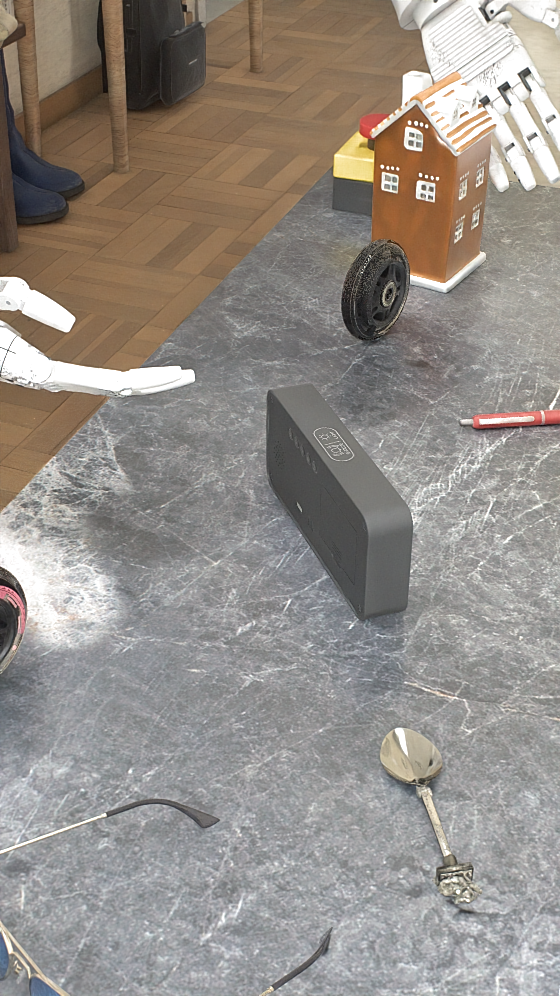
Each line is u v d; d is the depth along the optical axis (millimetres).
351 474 840
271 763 749
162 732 768
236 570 887
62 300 2867
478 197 1216
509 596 869
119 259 3029
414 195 1187
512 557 901
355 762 751
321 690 797
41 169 3287
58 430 2457
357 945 654
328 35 4374
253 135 3652
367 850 701
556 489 966
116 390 839
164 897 676
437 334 1149
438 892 680
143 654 820
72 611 852
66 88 3726
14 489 2306
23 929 659
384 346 1131
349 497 821
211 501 949
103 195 3316
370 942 655
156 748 758
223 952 650
